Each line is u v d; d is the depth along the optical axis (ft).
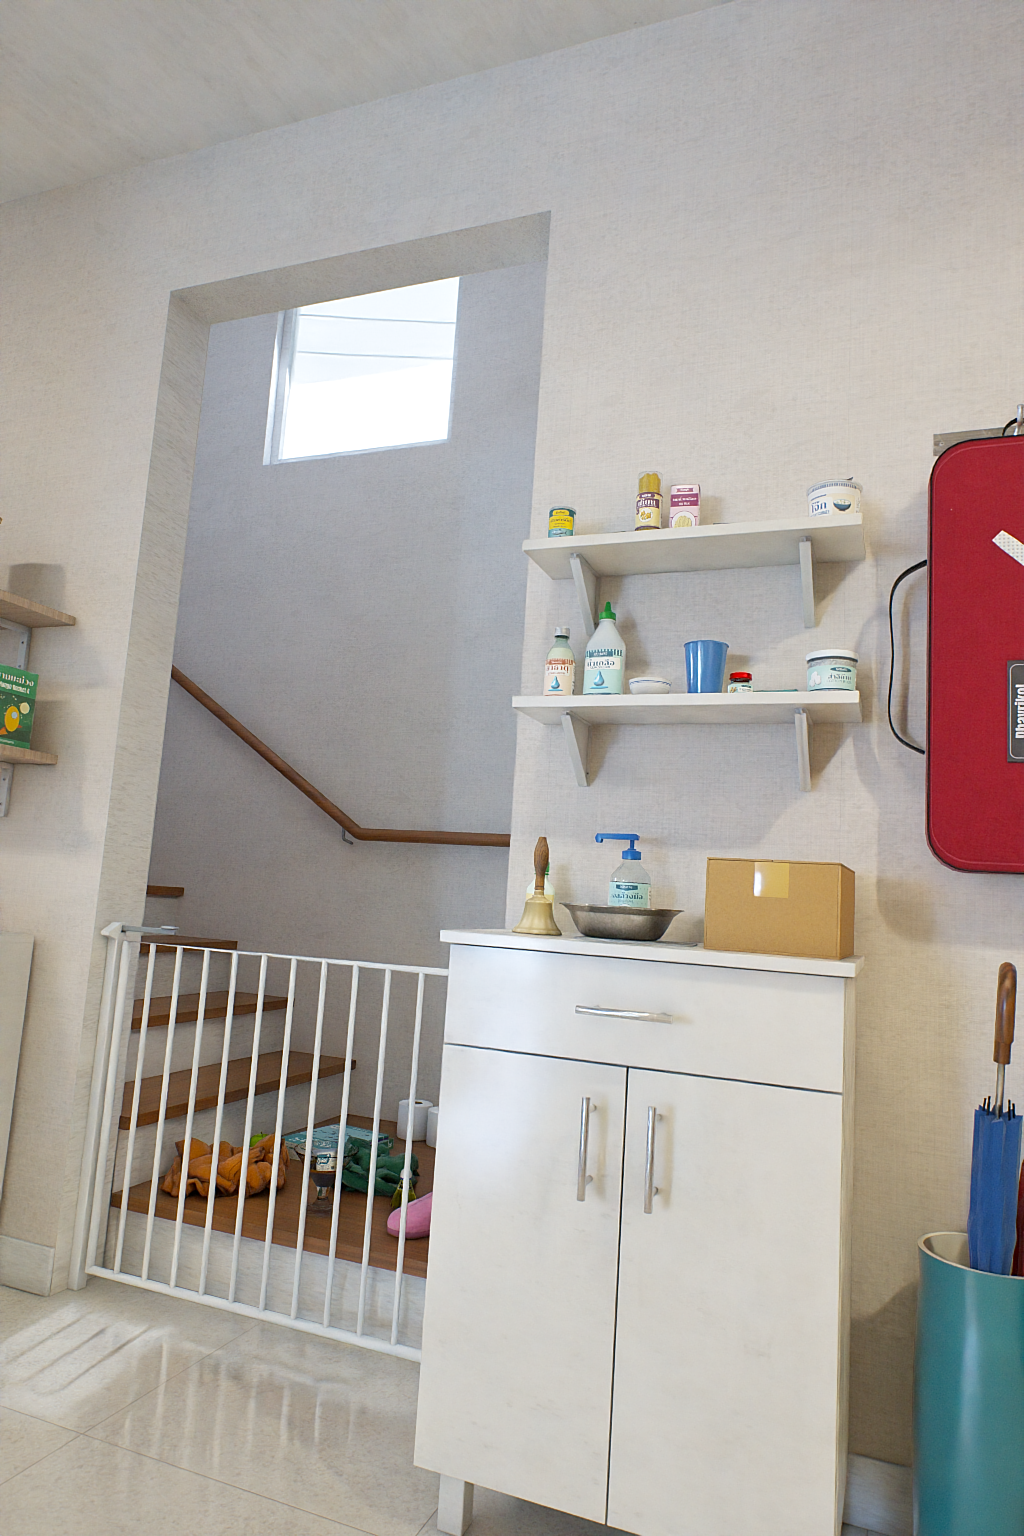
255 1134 9.173
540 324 11.219
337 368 12.461
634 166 6.577
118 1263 7.014
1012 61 5.752
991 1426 4.202
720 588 5.929
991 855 4.938
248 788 11.755
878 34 6.081
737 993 4.395
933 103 5.889
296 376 12.687
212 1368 6.085
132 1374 5.948
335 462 11.995
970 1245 4.399
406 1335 6.571
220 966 11.334
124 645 7.609
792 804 5.587
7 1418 5.387
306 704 11.627
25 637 7.950
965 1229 4.967
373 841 11.023
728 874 4.730
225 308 8.188
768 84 6.305
